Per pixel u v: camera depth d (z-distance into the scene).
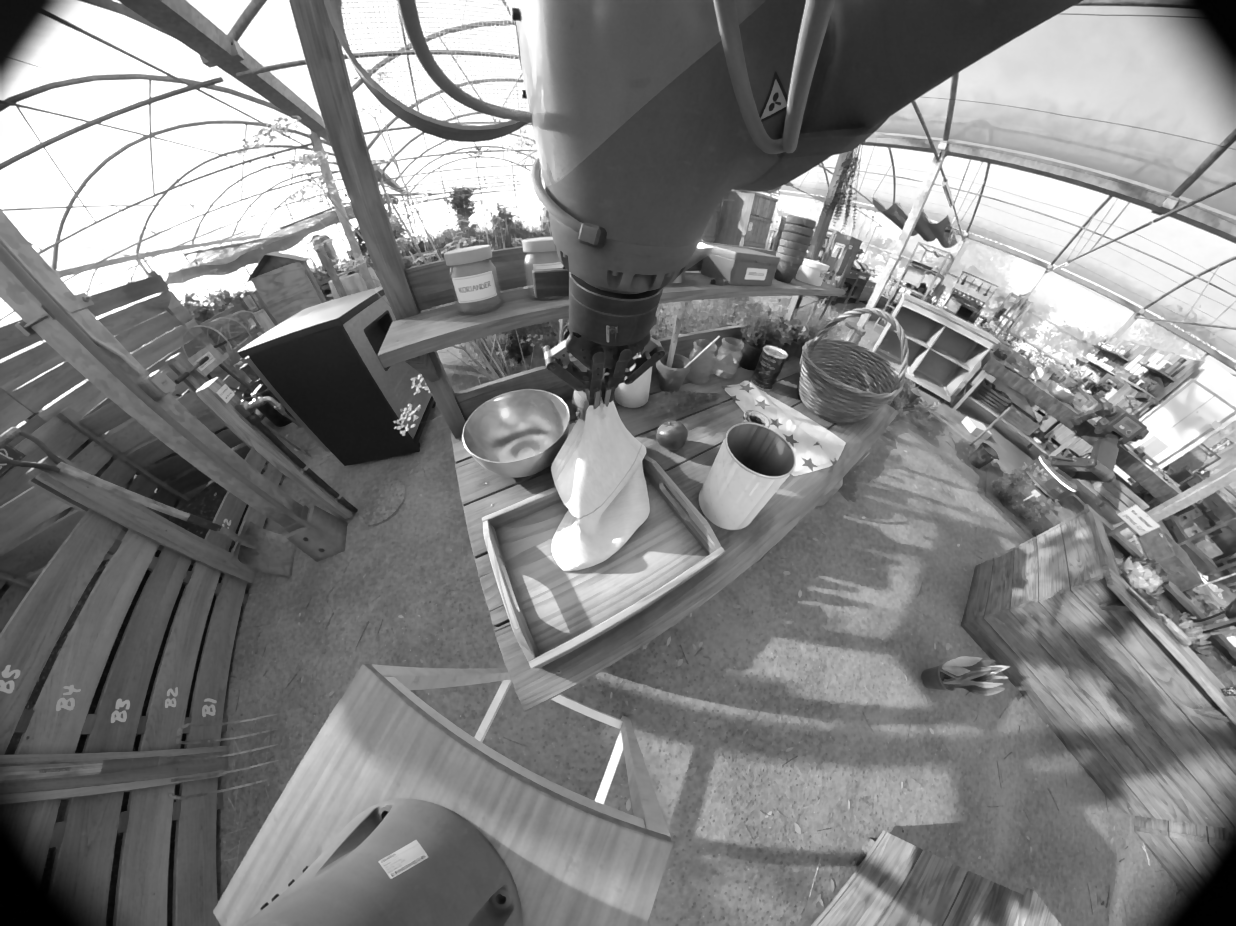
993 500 1.351
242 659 0.602
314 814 0.118
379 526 1.179
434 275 0.339
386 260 0.282
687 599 0.350
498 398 0.515
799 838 0.433
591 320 0.188
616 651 0.302
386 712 0.215
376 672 0.249
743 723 0.716
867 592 1.018
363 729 0.196
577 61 0.052
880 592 1.010
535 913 0.102
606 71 0.054
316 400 1.047
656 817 0.197
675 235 0.122
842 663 0.821
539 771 0.607
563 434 0.446
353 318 0.953
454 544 1.160
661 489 0.456
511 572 0.358
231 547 0.798
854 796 0.489
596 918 0.103
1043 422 2.287
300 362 0.891
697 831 0.487
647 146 0.077
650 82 0.056
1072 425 1.219
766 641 0.916
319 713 0.580
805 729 0.676
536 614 0.321
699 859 0.427
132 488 0.595
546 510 0.433
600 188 0.097
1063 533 0.575
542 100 0.069
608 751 0.666
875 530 1.253
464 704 0.724
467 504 0.444
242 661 0.597
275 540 0.935
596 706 0.767
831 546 1.200
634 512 0.411
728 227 4.889
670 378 0.639
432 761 0.191
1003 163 0.962
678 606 0.343
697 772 0.616
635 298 0.171
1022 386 1.581
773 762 0.615
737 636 0.937
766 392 0.720
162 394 0.342
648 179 0.091
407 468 1.459
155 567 0.415
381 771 0.170
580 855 0.145
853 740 0.619
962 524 1.243
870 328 4.222
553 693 0.263
